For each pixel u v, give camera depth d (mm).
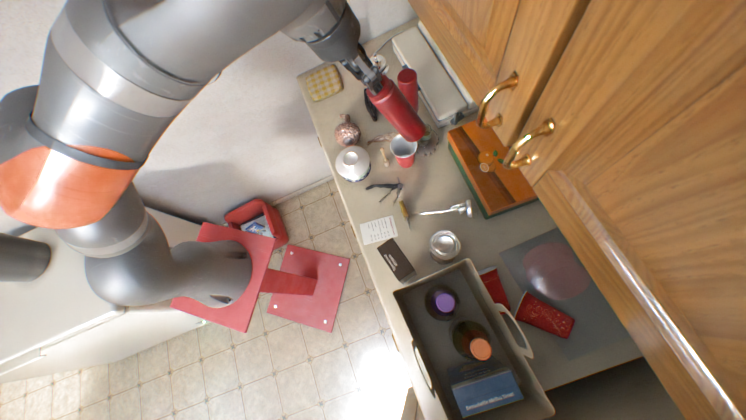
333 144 1061
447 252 757
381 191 964
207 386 1808
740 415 240
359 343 1691
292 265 1914
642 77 197
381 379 1610
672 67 182
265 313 1868
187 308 1073
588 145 276
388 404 1567
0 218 1325
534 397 625
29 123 320
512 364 728
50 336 1142
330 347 1719
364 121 1062
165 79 313
